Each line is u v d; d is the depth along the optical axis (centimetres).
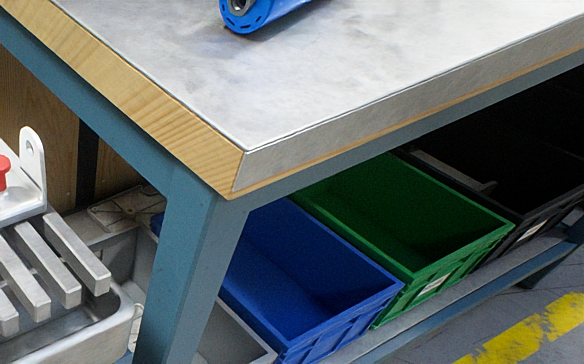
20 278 37.2
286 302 119.8
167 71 35.4
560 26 40.6
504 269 130.0
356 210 140.4
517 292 149.1
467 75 38.3
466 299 124.4
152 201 141.6
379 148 44.0
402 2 42.4
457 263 114.7
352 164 43.5
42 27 44.5
